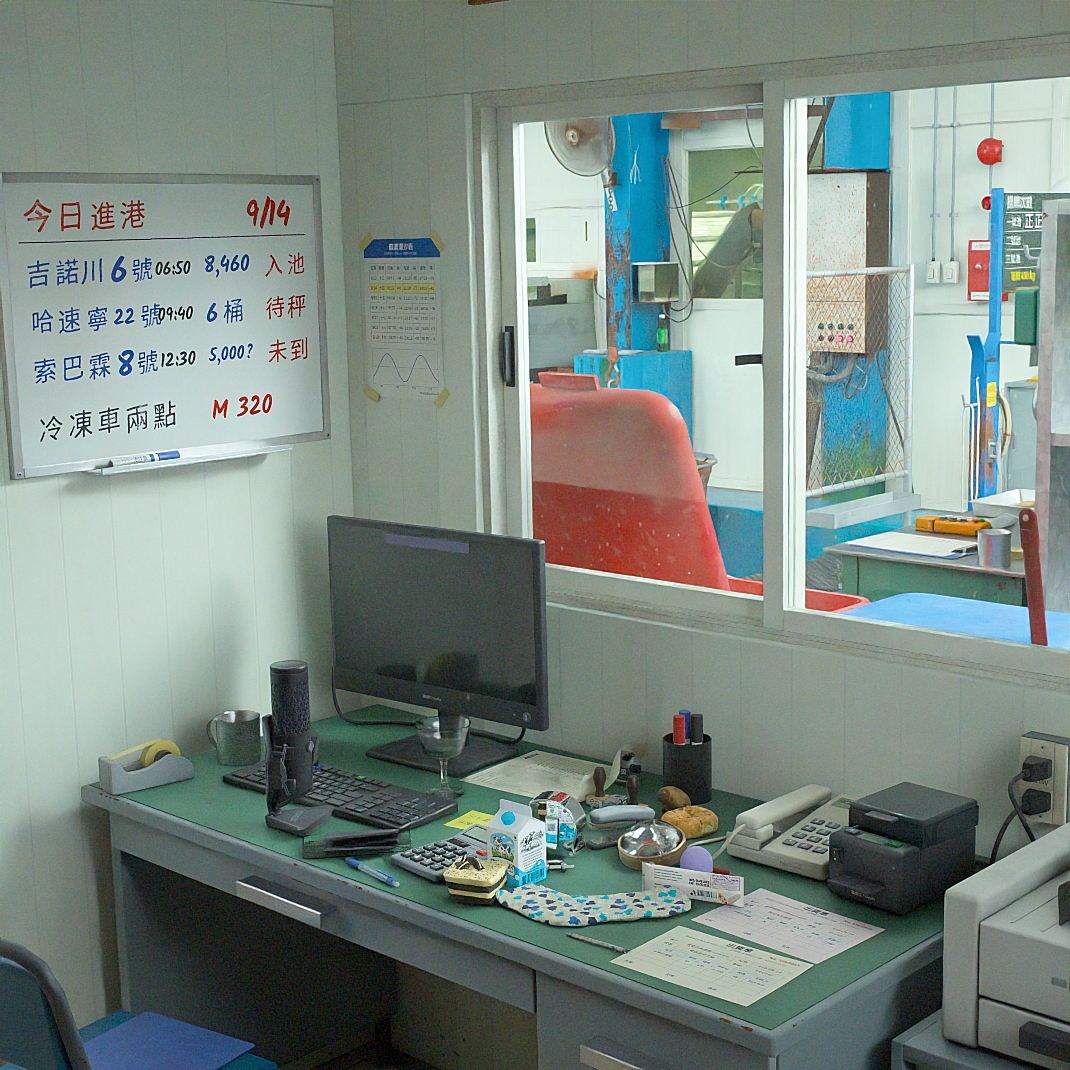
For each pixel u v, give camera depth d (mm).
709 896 2385
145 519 3086
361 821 2747
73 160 2909
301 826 2685
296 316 3270
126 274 2991
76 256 2917
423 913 2395
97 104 2932
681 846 2527
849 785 2709
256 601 3286
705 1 2689
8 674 2918
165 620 3139
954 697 2558
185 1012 3130
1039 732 2466
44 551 2944
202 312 3114
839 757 2714
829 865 2399
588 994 2225
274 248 3216
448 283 3164
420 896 2440
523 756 3079
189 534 3158
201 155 3094
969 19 2391
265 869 2674
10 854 2955
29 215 2846
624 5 2798
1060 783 2419
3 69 2801
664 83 2784
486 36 3014
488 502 3194
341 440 3398
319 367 3322
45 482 2932
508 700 2944
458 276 3144
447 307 3174
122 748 3099
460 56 3064
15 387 2855
